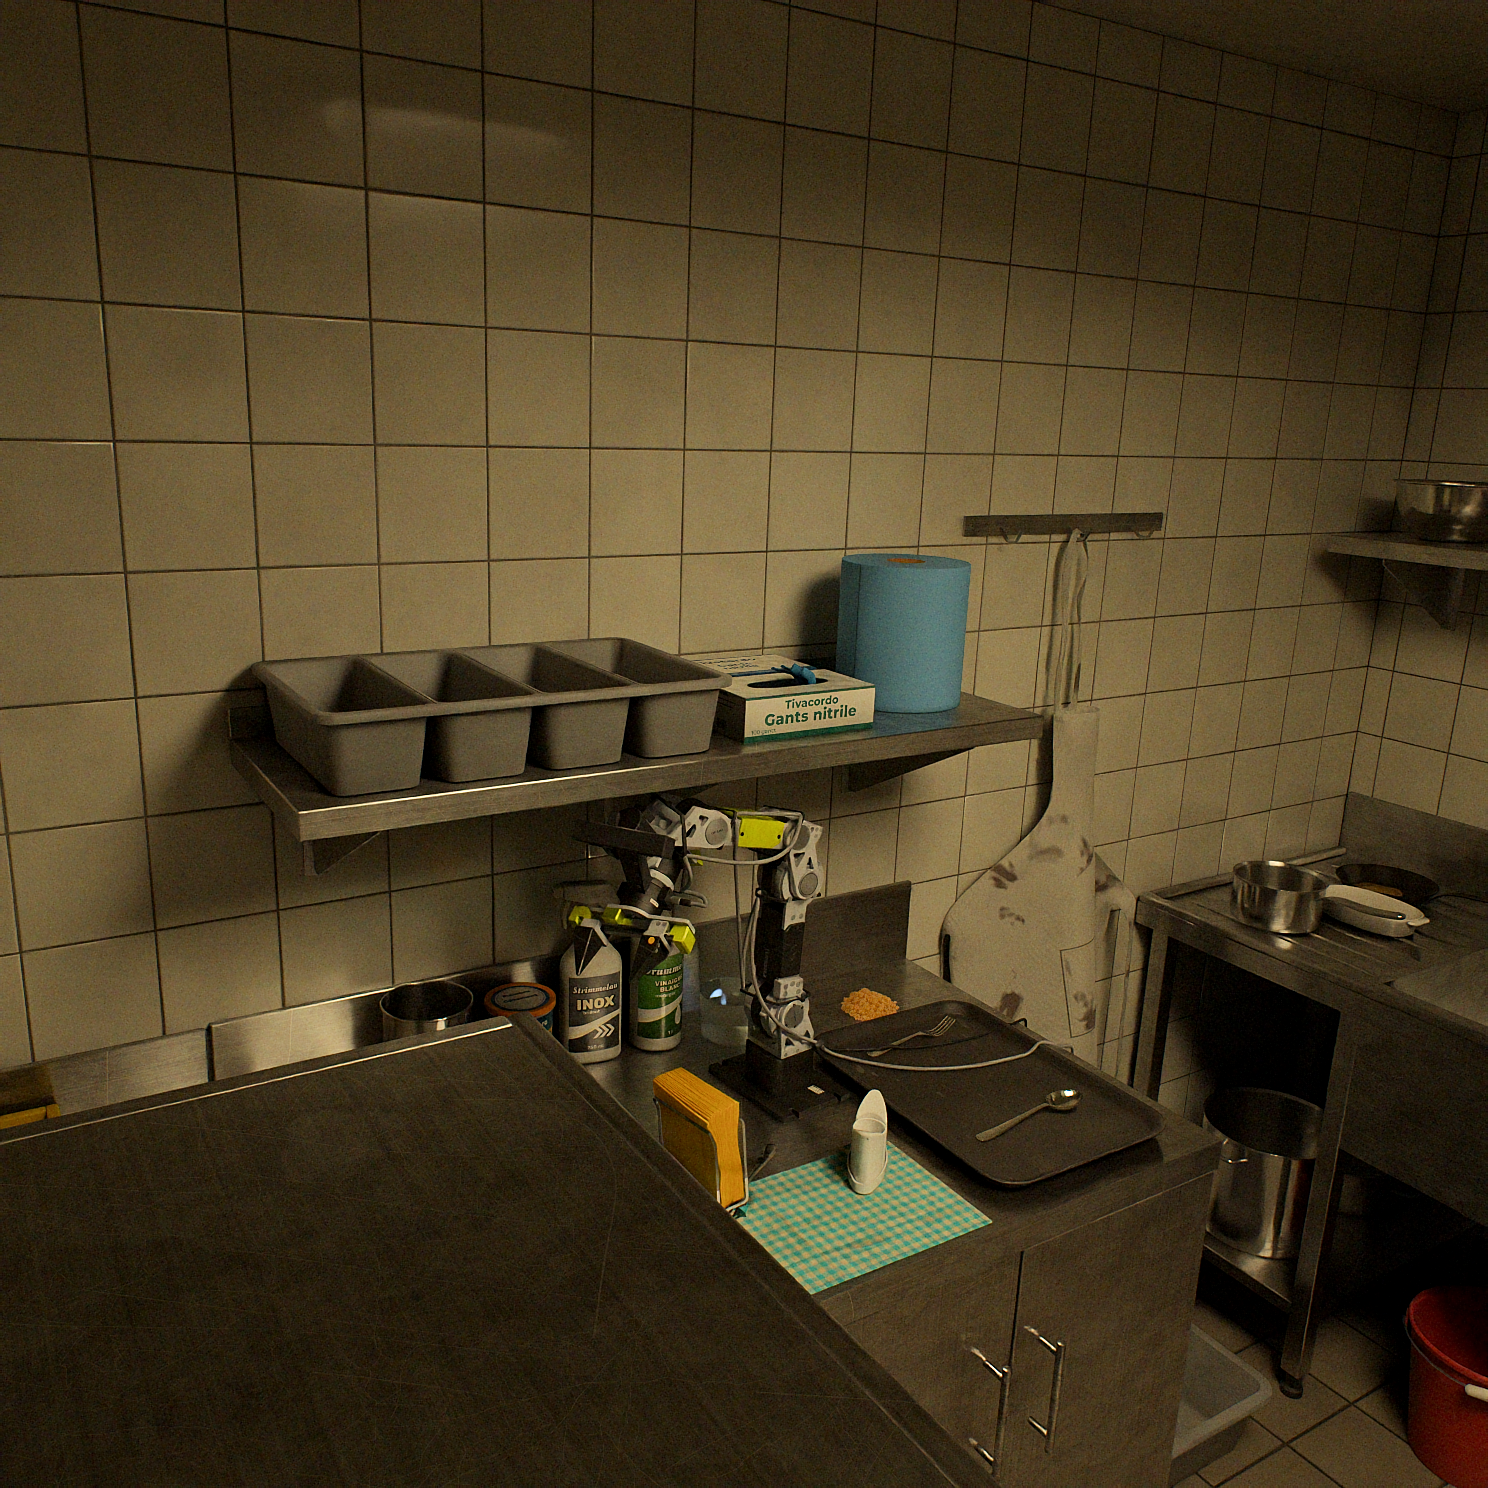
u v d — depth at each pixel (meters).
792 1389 0.473
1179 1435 2.433
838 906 2.252
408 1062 0.695
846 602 1.939
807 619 2.087
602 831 1.565
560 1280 0.527
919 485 2.143
